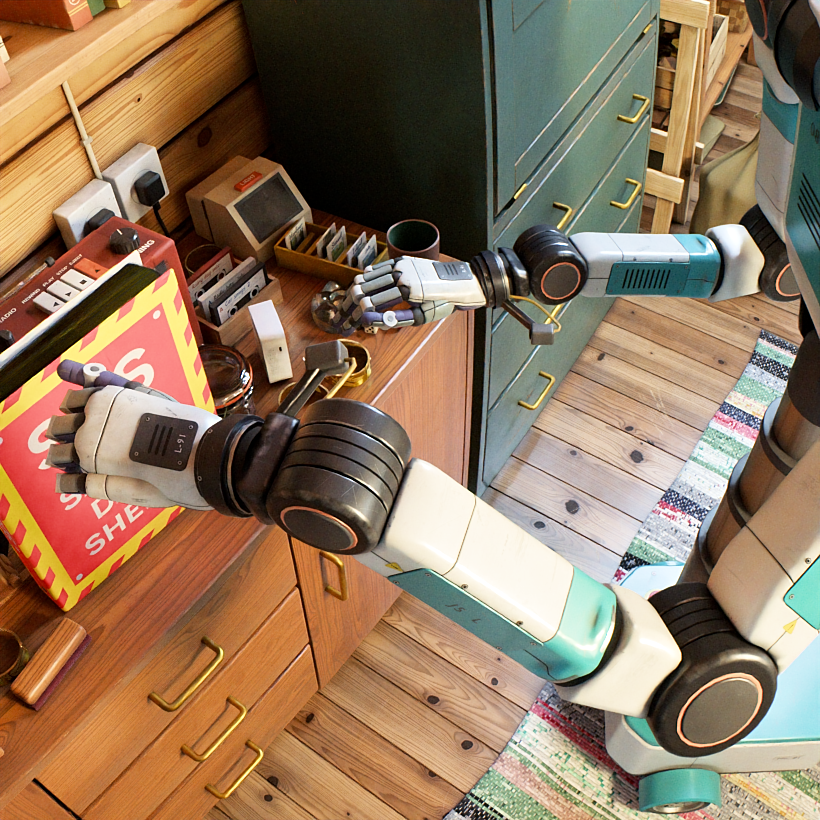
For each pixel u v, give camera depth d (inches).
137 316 32.24
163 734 41.94
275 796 57.18
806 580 17.20
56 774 36.58
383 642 61.91
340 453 18.86
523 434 68.30
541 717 53.79
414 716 57.46
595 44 47.38
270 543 40.20
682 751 19.37
